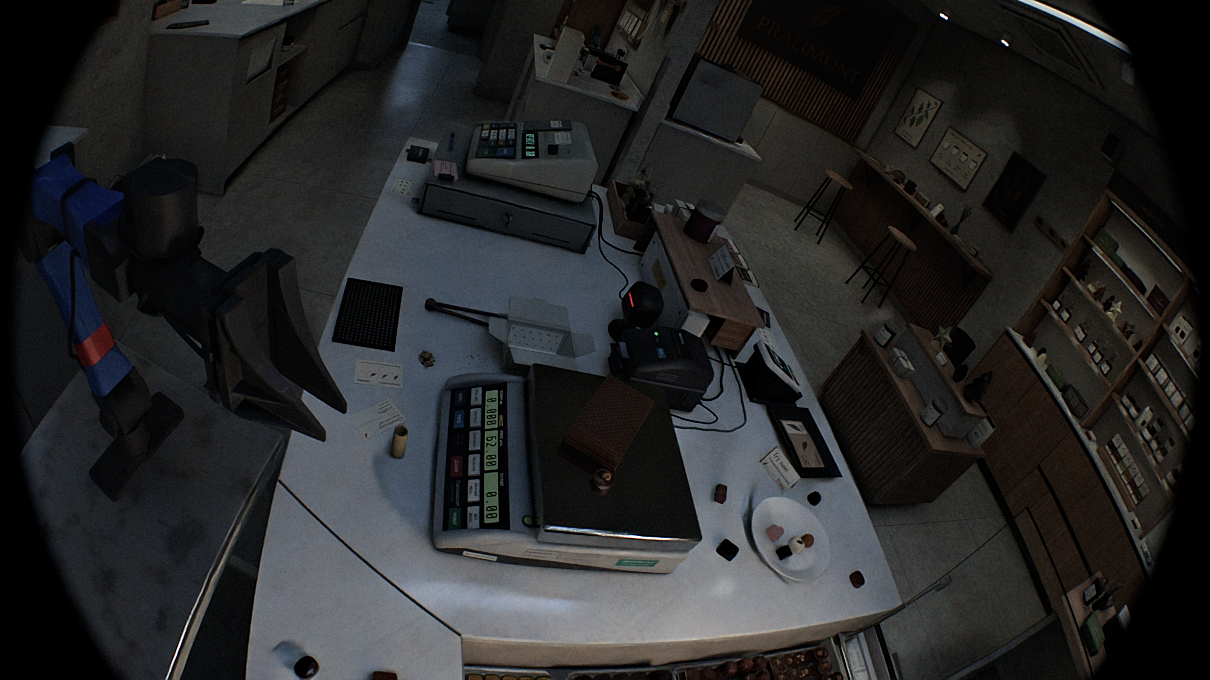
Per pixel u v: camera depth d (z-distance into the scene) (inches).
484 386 34.16
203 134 81.82
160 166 10.85
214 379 12.40
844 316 161.90
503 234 53.00
